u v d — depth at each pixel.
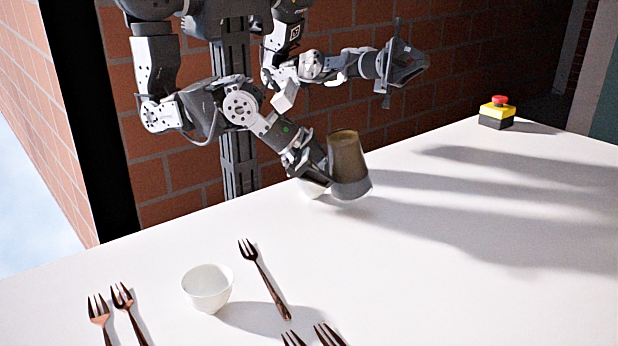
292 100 0.700
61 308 0.625
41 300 0.639
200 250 0.744
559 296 0.650
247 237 0.778
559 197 0.905
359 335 0.583
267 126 0.714
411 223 0.819
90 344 0.569
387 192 0.921
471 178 0.978
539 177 0.983
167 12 0.781
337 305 0.632
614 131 2.325
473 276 0.688
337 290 0.659
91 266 0.707
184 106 0.797
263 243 0.762
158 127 0.839
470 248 0.752
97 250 0.744
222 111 0.742
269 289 0.654
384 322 0.604
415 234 0.788
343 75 0.948
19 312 0.618
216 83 0.731
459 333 0.587
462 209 0.863
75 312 0.618
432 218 0.834
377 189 0.932
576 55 4.045
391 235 0.785
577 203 0.884
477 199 0.897
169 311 0.620
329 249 0.748
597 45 2.274
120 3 0.785
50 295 0.648
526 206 0.873
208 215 0.841
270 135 0.733
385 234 0.787
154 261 0.718
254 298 0.644
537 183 0.958
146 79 0.826
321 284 0.671
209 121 0.770
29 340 0.575
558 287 0.667
